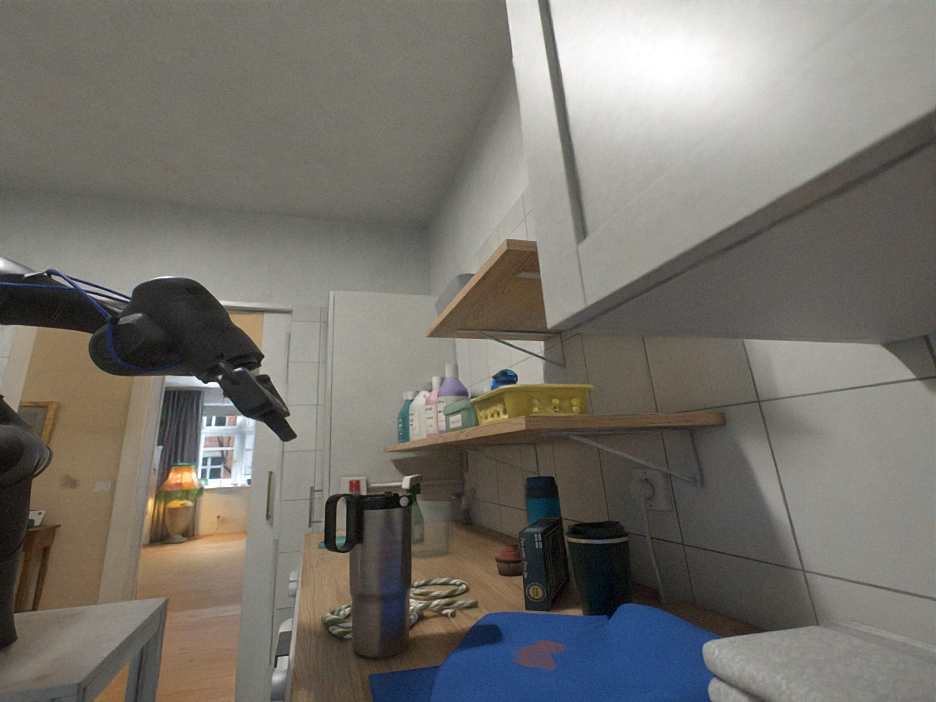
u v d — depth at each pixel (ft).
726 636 1.941
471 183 6.284
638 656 1.609
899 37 0.514
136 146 6.183
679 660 1.513
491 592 2.708
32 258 6.764
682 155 0.855
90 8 4.320
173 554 18.222
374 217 8.244
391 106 5.673
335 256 8.077
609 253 1.013
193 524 22.820
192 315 2.049
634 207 0.938
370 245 8.330
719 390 2.280
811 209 0.669
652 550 2.561
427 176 7.111
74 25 4.477
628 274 0.948
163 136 6.019
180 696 6.821
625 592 2.178
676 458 2.532
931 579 1.479
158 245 7.313
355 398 5.992
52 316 2.306
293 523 6.574
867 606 1.645
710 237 0.755
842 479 1.738
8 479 2.296
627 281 0.951
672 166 0.878
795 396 1.919
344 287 7.940
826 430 1.798
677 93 0.873
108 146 6.161
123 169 6.643
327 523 1.937
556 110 1.278
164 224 7.444
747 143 0.693
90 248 7.024
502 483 4.816
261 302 7.471
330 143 6.285
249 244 7.723
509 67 5.133
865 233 0.751
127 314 2.079
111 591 9.929
